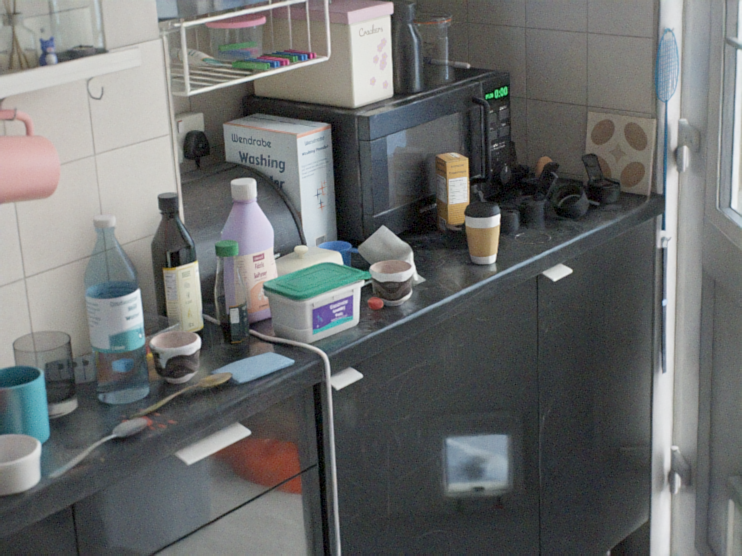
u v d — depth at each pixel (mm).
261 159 2736
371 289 2561
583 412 2967
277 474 2272
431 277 2606
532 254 2700
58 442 2027
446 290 2537
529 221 2883
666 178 3041
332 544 2411
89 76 2073
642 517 3251
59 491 1913
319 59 2657
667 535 3375
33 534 1919
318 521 2372
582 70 3074
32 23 2110
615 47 3006
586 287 2887
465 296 2540
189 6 2386
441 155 2824
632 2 2951
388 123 2729
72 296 2260
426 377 2529
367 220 2758
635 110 3017
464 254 2719
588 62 3058
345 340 2337
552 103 3147
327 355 2287
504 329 2689
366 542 2482
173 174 2376
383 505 2500
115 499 2020
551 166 2982
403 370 2474
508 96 3009
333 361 2296
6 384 2047
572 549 3034
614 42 3004
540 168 3137
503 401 2731
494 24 3189
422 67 2836
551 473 2913
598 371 2984
